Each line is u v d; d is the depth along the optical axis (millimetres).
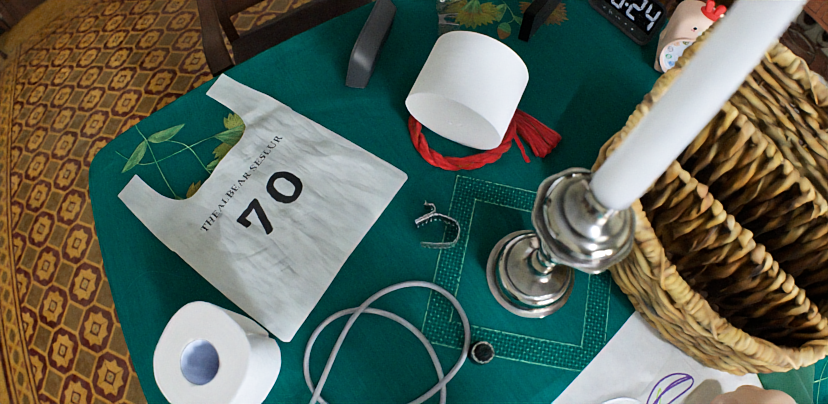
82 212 1343
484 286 479
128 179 545
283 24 1051
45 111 1578
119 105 1555
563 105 584
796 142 346
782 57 307
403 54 625
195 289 478
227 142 565
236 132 571
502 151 535
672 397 417
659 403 415
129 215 520
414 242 502
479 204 521
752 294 362
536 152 542
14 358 1098
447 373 440
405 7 670
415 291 478
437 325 462
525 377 436
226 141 565
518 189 529
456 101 429
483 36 441
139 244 502
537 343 451
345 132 566
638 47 640
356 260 493
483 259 492
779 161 321
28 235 1305
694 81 150
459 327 460
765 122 369
